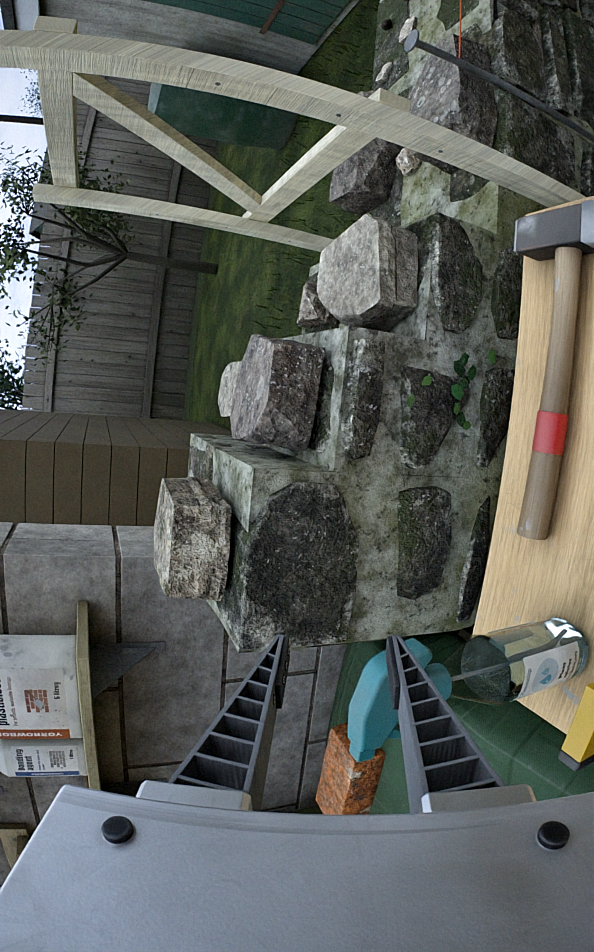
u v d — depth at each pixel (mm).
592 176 681
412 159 802
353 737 352
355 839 74
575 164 693
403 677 155
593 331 438
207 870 67
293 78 440
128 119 542
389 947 52
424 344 626
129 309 4703
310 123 2507
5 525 965
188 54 398
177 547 593
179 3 2022
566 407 453
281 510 574
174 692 979
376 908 59
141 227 4607
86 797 81
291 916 59
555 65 635
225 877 66
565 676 404
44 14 1993
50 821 74
